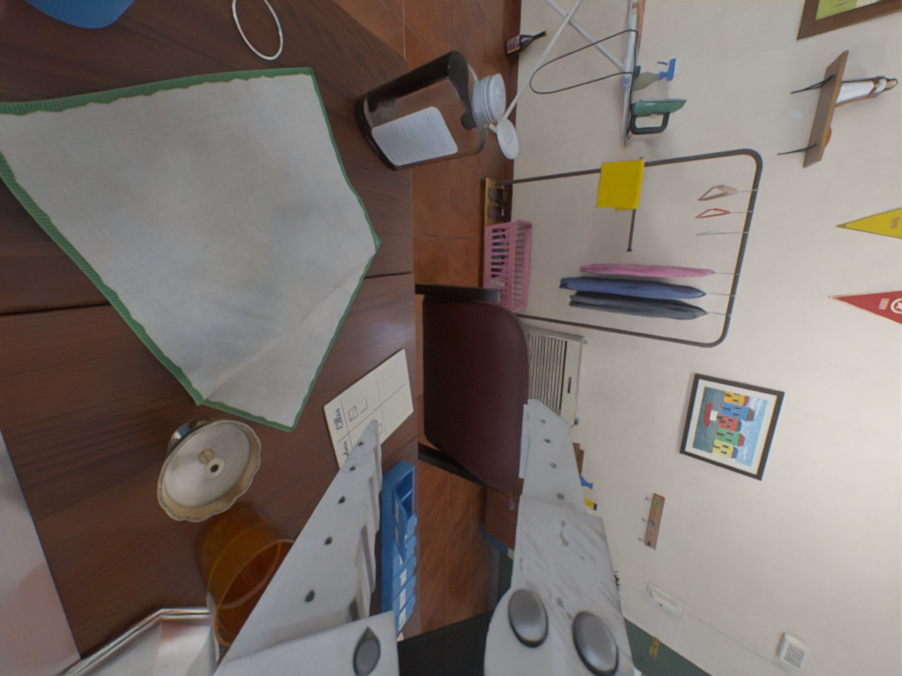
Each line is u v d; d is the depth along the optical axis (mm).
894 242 1261
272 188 234
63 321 156
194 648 208
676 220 1692
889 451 1359
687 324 1738
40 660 162
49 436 157
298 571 59
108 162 161
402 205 363
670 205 1697
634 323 1904
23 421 149
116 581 185
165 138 180
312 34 248
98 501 175
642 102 1499
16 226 141
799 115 1361
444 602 2248
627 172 1452
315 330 281
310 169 259
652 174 1725
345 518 69
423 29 1334
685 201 1654
